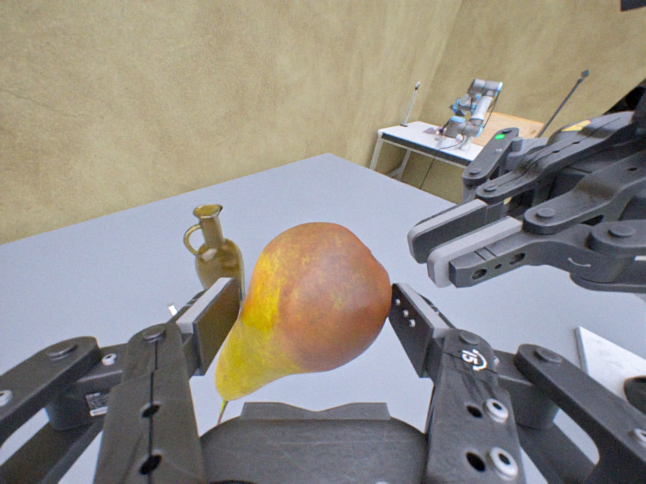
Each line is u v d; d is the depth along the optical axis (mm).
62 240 479
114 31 577
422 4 1508
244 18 777
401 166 2717
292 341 81
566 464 53
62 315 362
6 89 503
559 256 83
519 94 1935
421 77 2052
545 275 616
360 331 83
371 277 87
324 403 318
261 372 99
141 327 364
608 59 1590
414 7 1459
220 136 920
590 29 1583
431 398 68
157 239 520
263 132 1066
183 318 71
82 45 551
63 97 568
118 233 518
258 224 616
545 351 61
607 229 72
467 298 511
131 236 516
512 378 59
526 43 1789
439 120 2388
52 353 52
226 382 110
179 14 651
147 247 497
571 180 98
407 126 2082
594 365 411
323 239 89
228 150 977
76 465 245
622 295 595
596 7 1532
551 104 1846
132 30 599
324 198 780
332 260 82
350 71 1307
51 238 480
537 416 59
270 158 1179
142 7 592
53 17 503
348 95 1401
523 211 112
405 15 1431
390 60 1553
